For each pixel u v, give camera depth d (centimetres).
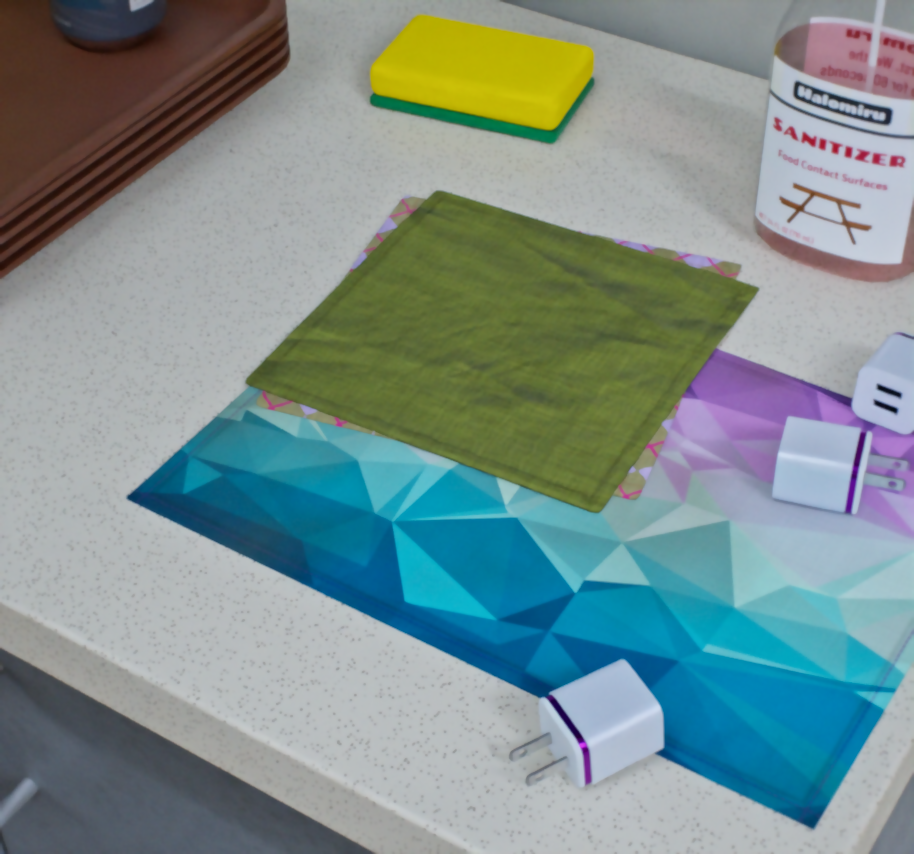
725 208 94.6
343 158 98.9
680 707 69.1
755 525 76.5
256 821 79.9
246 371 85.2
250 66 100.5
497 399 82.7
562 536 76.2
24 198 87.4
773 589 73.7
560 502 77.8
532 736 68.4
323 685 70.5
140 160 94.1
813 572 74.4
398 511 77.6
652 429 80.9
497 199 95.6
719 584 74.0
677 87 103.8
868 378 80.1
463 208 94.6
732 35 105.9
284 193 96.4
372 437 81.2
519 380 83.7
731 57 106.8
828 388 83.5
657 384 83.3
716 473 79.0
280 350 85.7
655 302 88.1
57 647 73.9
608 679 66.4
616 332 86.2
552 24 109.6
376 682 70.6
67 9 98.9
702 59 108.1
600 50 107.2
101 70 99.5
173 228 94.1
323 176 97.5
